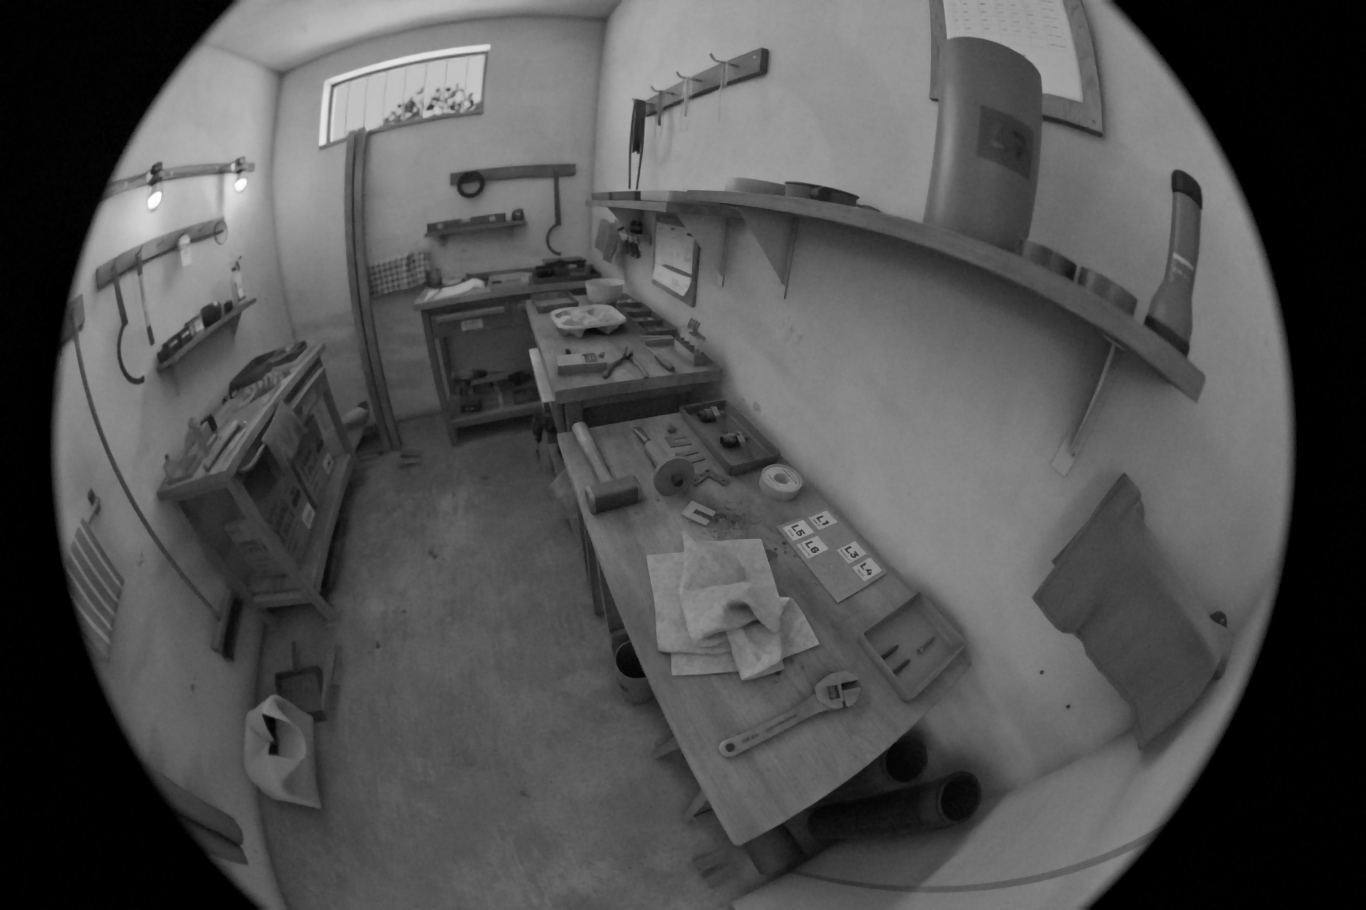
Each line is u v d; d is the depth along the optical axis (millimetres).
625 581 551
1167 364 94
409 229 1588
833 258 606
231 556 772
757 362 893
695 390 1045
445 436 2074
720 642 461
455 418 1920
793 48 475
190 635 381
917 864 274
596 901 477
